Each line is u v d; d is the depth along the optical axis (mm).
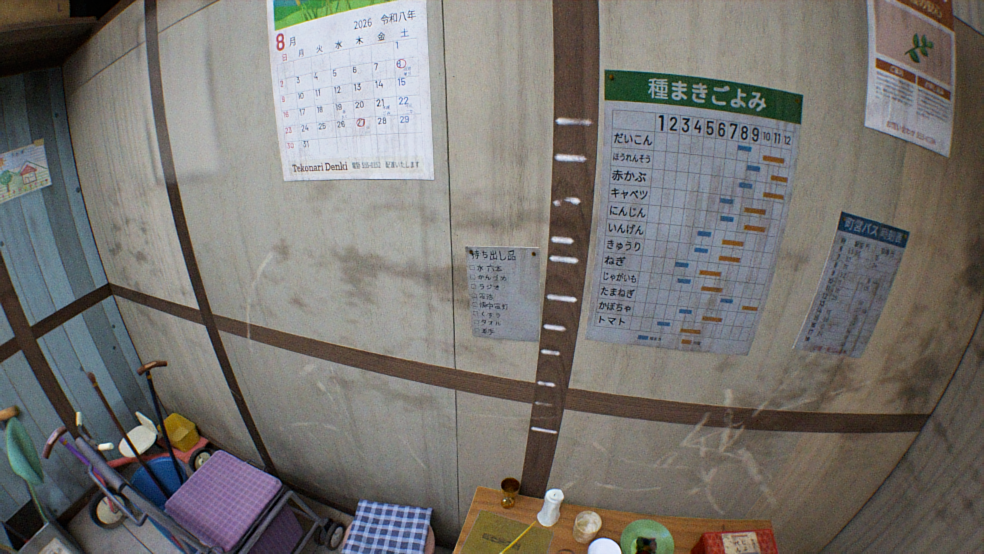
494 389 883
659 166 566
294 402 1213
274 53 710
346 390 1078
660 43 483
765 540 618
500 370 854
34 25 633
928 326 413
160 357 1539
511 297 766
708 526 779
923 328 421
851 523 640
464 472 1060
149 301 1353
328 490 1424
